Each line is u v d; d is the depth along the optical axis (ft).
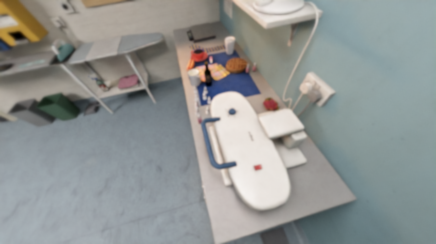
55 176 5.517
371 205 1.860
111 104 7.668
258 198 1.674
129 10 5.269
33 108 6.462
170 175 5.181
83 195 5.017
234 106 2.542
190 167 5.295
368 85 1.572
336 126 2.068
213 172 2.405
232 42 4.160
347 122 1.898
